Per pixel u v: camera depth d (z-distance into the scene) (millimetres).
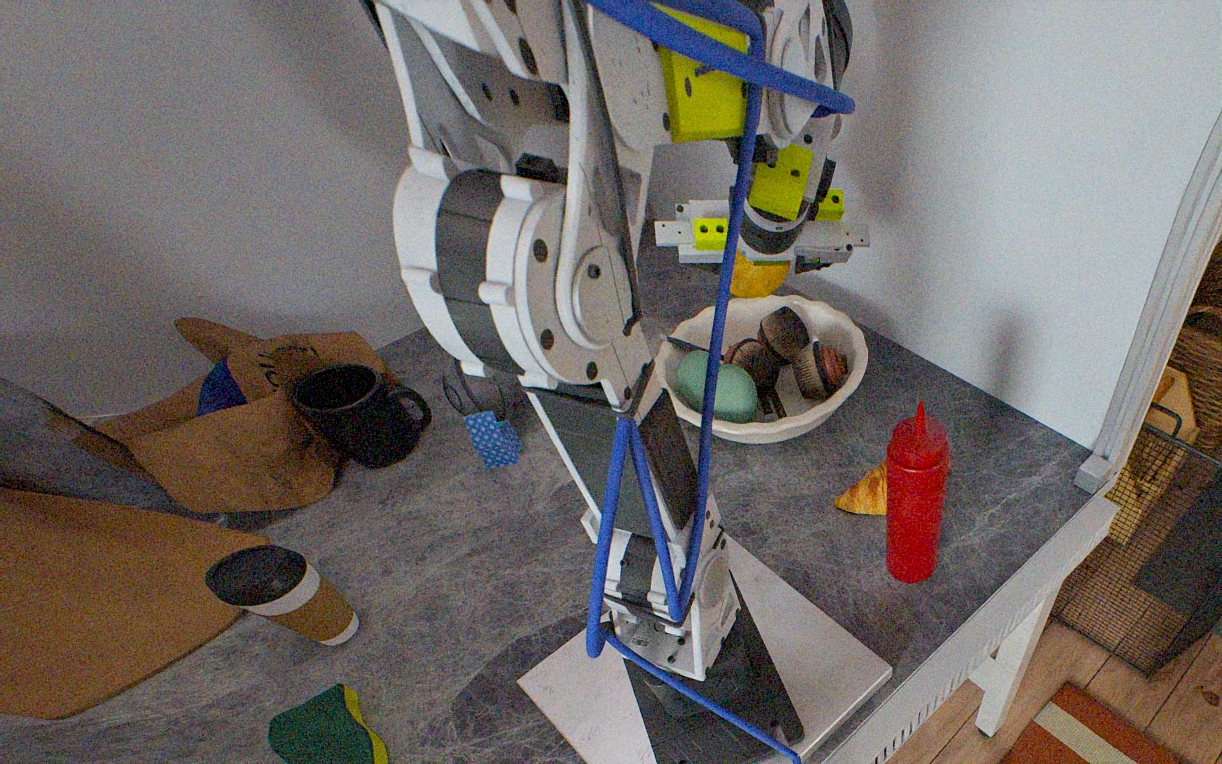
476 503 769
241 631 687
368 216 862
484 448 770
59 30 752
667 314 945
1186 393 1613
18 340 806
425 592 705
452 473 797
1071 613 1550
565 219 266
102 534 714
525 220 256
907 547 635
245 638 682
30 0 746
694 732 579
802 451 792
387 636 677
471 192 262
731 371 743
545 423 377
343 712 604
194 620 691
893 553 656
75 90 761
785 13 388
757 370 783
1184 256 529
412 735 618
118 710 644
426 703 635
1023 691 1452
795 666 621
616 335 308
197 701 645
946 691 653
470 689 641
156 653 671
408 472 802
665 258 1026
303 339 822
